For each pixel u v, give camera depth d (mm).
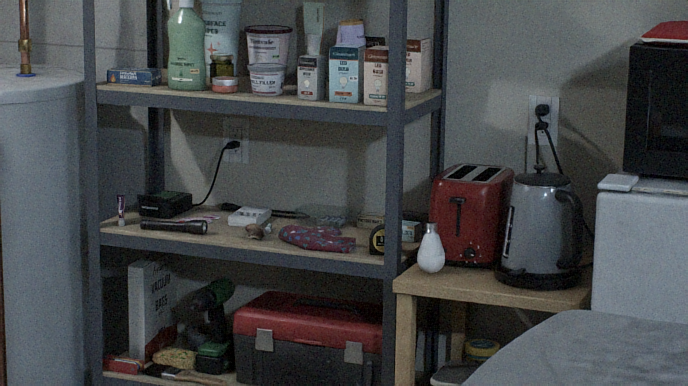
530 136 3322
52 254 3430
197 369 3487
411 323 3028
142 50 3650
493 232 3088
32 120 3330
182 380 3425
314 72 3144
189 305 3754
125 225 3431
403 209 3480
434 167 3407
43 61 3764
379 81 3089
